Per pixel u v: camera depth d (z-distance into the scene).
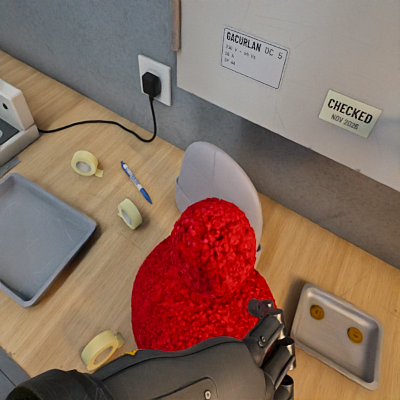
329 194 0.594
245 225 0.277
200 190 0.550
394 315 0.552
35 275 0.574
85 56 0.778
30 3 0.778
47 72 0.933
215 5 0.313
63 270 0.574
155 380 0.125
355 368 0.498
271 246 0.624
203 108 0.650
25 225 0.635
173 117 0.723
